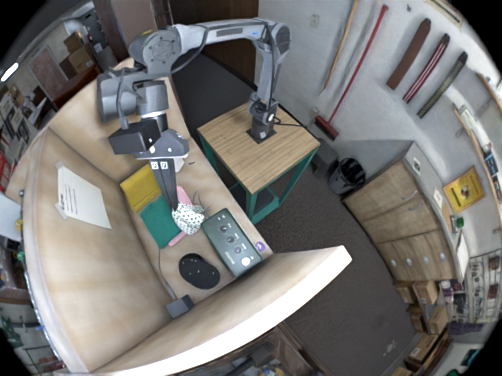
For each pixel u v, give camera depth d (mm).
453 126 435
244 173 601
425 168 695
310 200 1562
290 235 1449
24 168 201
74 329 106
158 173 299
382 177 960
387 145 1006
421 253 833
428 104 519
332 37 802
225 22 195
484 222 327
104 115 167
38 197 156
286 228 1470
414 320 998
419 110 599
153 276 464
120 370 82
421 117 610
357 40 673
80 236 249
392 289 1230
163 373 90
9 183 155
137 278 376
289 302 122
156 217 529
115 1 363
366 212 1273
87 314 153
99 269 257
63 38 1148
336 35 764
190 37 175
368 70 778
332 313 1195
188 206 423
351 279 1301
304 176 1648
